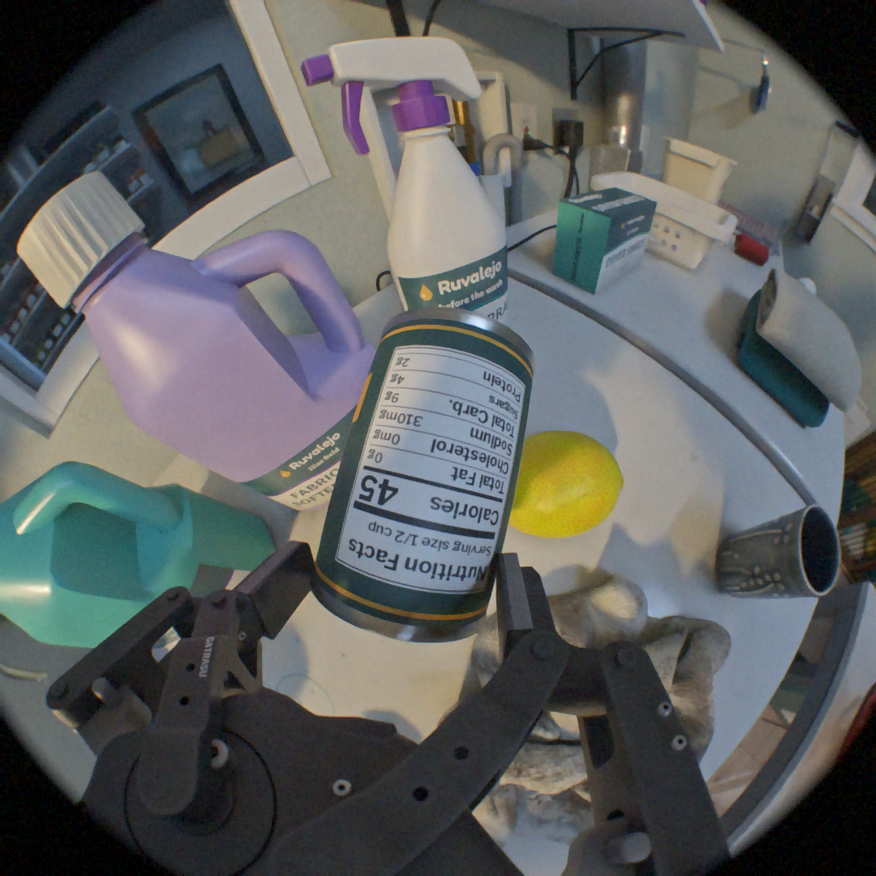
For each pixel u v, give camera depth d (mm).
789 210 392
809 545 81
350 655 178
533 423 248
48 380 146
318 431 167
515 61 206
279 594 79
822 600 125
